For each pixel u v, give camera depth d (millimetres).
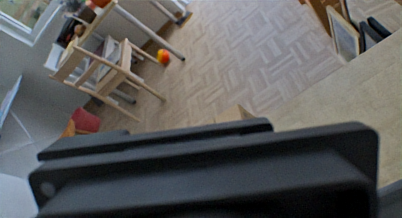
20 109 2980
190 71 2099
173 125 1939
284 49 1514
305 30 1465
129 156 77
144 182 67
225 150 73
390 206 301
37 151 2871
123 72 1930
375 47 404
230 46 1881
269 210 63
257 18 1809
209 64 1962
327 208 76
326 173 58
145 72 2671
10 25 2536
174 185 64
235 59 1780
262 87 1505
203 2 2474
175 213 57
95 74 2471
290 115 460
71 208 60
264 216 59
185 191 60
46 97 3210
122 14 1838
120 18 2610
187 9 2648
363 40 842
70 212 58
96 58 1772
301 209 77
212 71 1899
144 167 75
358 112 381
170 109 2059
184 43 2372
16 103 2980
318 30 1402
